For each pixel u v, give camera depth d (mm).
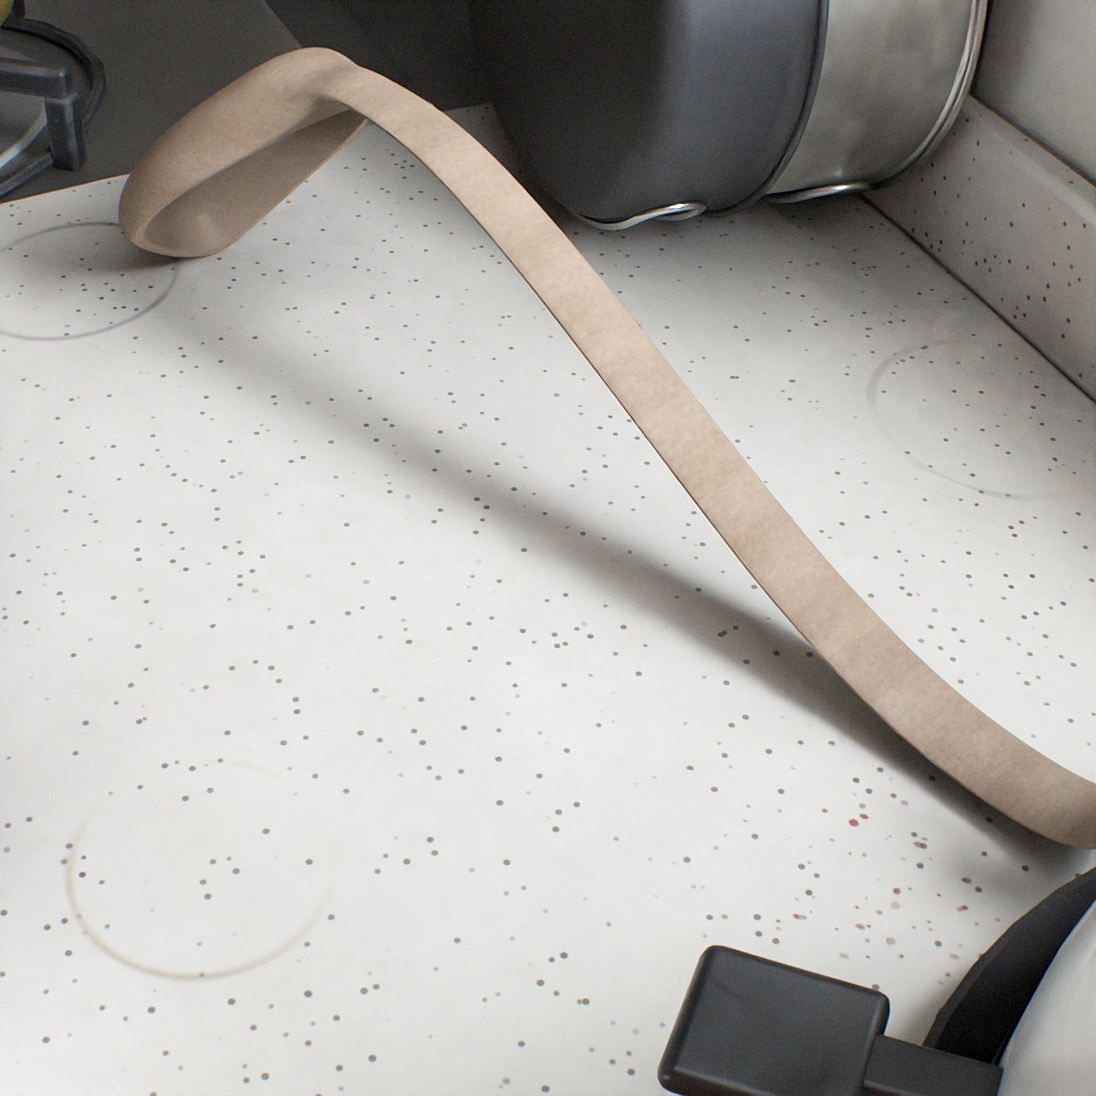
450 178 328
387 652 326
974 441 388
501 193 330
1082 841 279
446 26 787
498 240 325
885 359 413
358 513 358
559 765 305
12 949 266
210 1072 250
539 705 317
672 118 375
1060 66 389
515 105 456
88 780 296
